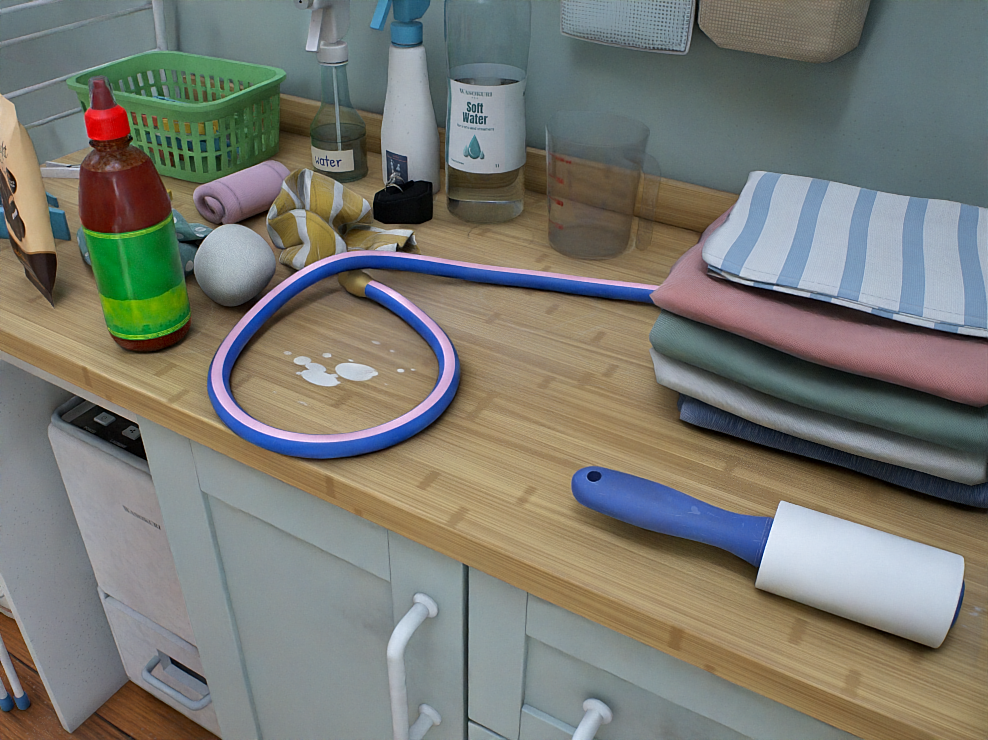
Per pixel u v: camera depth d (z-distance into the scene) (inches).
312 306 30.41
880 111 30.77
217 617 31.82
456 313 30.21
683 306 23.50
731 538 20.01
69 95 52.94
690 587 20.35
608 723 23.48
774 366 23.26
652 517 20.56
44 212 28.50
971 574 20.77
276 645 31.03
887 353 21.74
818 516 19.47
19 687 52.10
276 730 34.65
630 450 24.39
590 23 33.48
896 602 18.22
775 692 18.91
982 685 18.17
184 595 32.35
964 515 22.45
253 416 25.29
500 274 31.45
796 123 32.46
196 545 29.93
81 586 49.48
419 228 35.60
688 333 23.82
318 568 27.07
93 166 24.69
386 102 36.95
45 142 56.47
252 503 26.76
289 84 43.81
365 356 27.94
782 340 22.43
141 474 39.63
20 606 46.02
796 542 19.02
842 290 23.39
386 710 29.27
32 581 46.27
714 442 24.75
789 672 18.47
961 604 18.22
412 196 35.43
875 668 18.53
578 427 25.19
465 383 26.85
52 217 33.81
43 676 49.15
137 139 38.91
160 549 41.91
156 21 43.63
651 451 24.38
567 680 23.46
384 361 27.73
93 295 30.76
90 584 50.05
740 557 20.19
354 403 25.91
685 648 19.66
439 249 34.12
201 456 26.96
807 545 18.94
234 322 29.46
